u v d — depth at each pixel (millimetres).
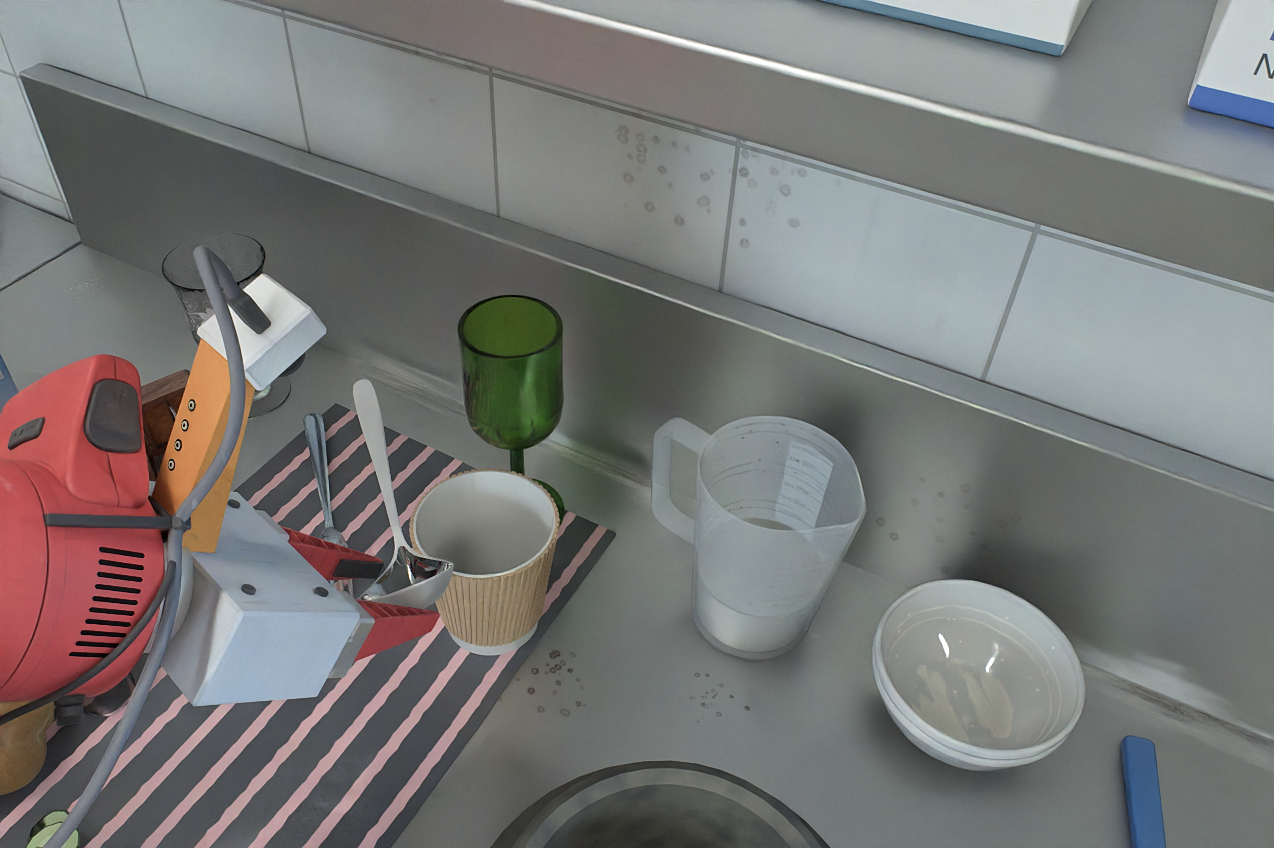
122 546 375
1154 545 691
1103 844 680
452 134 818
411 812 680
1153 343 639
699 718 738
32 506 354
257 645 416
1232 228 288
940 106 310
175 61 928
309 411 958
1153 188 292
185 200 996
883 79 320
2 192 1221
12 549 342
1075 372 677
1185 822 693
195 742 710
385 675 755
